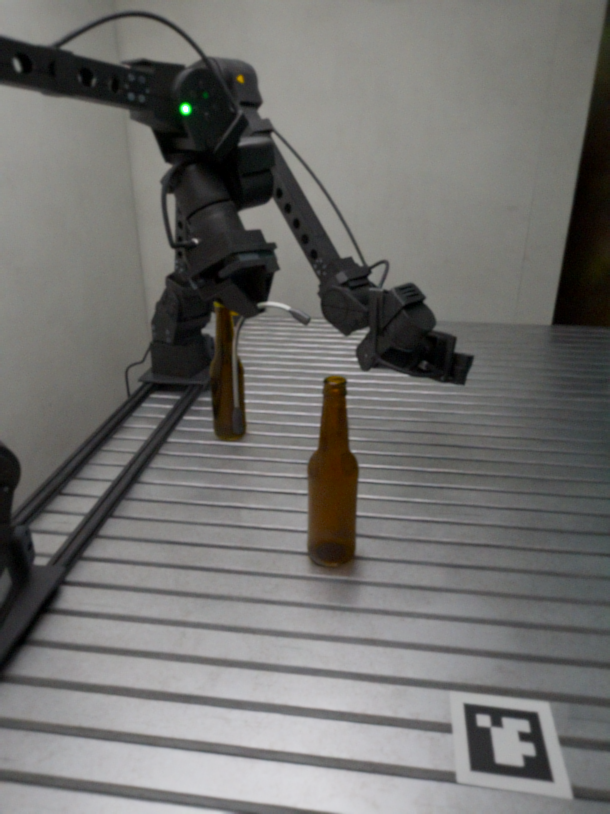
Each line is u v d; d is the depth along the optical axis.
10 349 1.223
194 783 0.476
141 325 1.841
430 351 0.878
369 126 1.564
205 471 0.927
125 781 0.477
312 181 1.641
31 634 0.618
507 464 0.940
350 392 1.205
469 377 1.280
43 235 1.310
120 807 0.459
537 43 1.434
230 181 0.665
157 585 0.686
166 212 0.605
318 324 1.643
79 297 1.474
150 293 1.847
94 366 1.570
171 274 1.155
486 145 1.539
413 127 1.549
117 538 0.774
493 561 0.725
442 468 0.928
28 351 1.284
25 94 1.218
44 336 1.338
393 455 0.974
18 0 1.177
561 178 1.542
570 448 0.988
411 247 1.670
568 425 1.067
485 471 0.920
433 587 0.686
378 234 1.670
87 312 1.516
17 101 1.194
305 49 1.516
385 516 0.813
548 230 1.596
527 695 0.558
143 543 0.757
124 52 1.586
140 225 1.766
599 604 0.666
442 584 0.687
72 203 1.415
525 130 1.512
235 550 0.744
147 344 1.894
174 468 0.932
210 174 0.640
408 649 0.612
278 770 0.485
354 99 1.544
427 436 1.028
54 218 1.347
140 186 1.721
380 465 0.937
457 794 0.468
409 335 0.806
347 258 0.885
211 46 1.547
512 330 1.592
